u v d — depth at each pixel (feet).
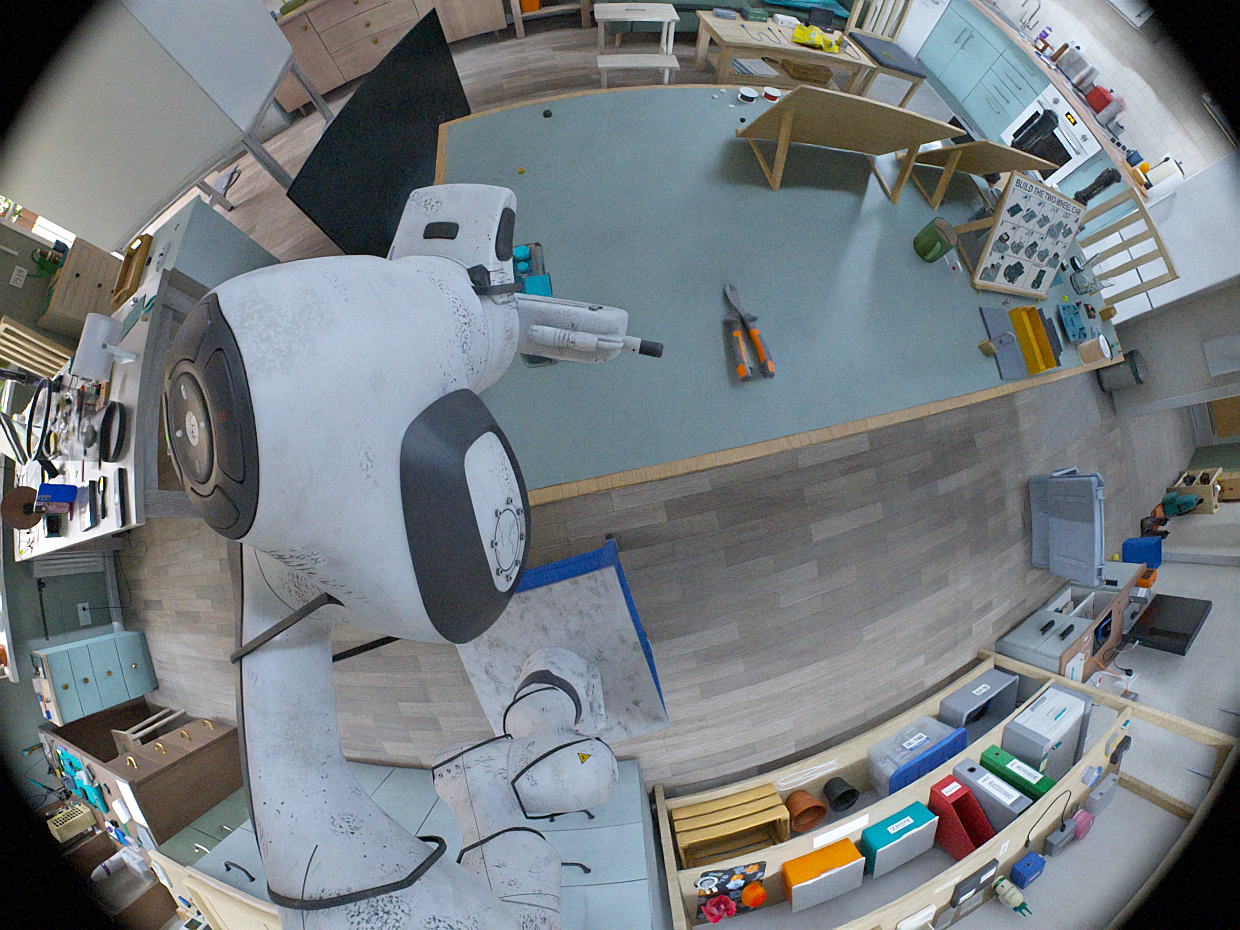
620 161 2.317
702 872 2.359
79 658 2.241
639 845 2.383
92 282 3.272
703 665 4.212
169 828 1.556
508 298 0.657
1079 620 3.084
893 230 2.296
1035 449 4.579
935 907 1.151
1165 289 2.332
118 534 4.171
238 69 2.019
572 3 5.021
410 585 0.402
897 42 5.745
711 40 5.689
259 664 0.404
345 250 3.501
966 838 1.683
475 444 0.470
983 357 2.182
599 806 3.039
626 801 3.074
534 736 1.393
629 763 3.785
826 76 4.782
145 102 1.281
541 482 2.046
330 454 0.292
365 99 2.746
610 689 2.377
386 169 3.686
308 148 5.284
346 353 0.300
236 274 3.619
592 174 2.299
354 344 0.309
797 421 2.097
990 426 4.612
